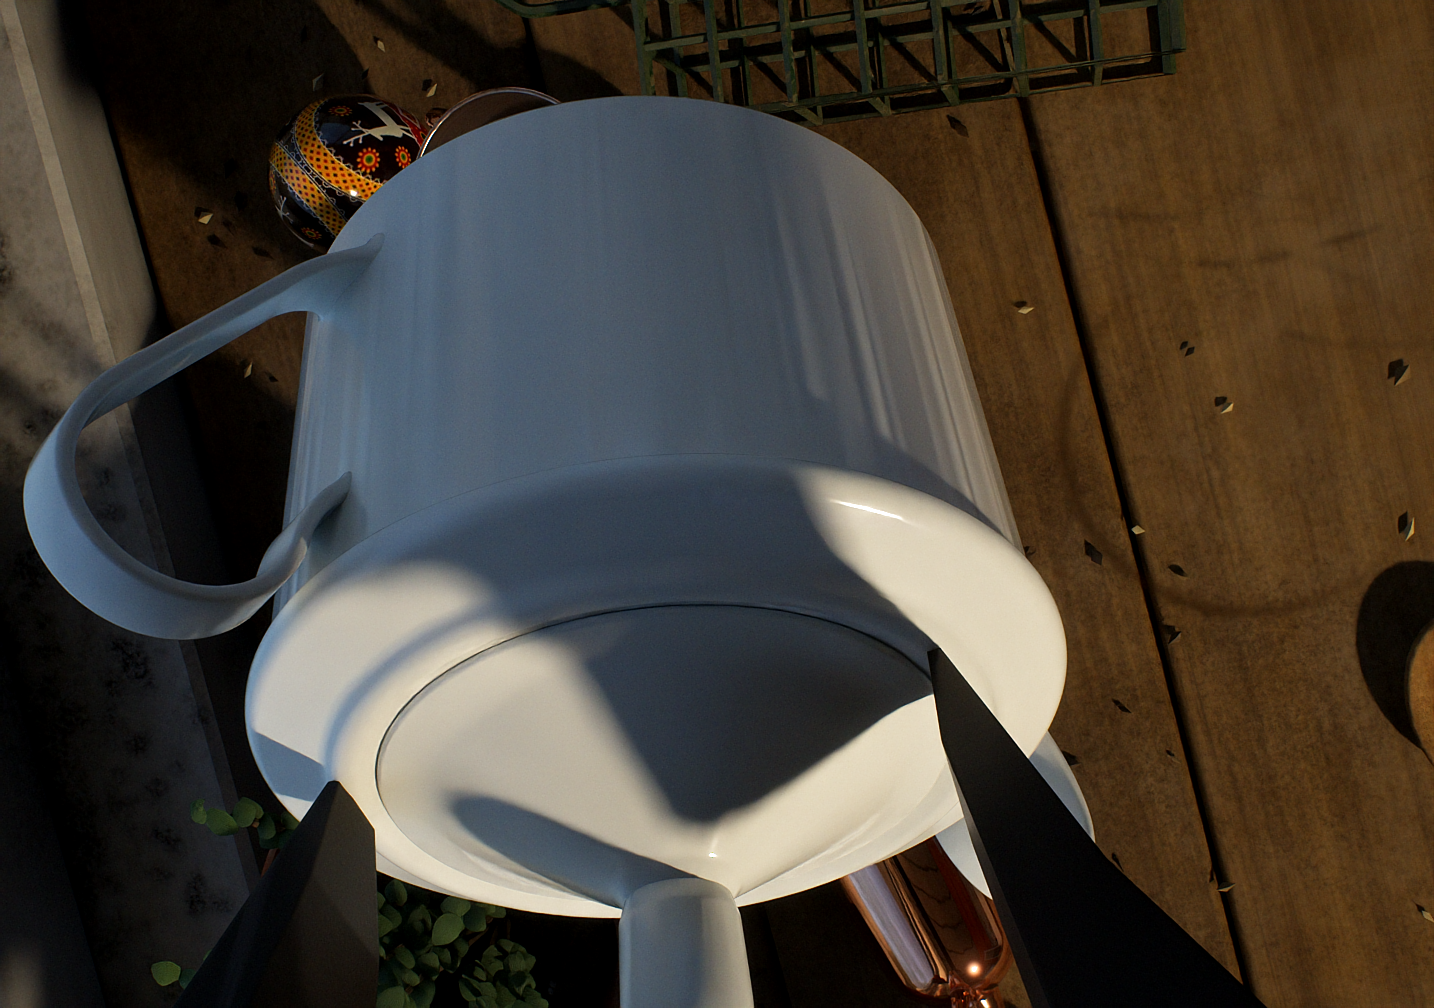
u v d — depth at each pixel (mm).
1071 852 153
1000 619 187
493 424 177
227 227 498
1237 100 434
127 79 500
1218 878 483
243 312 191
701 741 182
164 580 163
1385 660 441
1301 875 451
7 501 489
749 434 174
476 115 357
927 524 175
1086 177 444
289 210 427
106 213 495
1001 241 451
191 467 506
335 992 184
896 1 450
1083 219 446
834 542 173
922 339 202
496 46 475
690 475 167
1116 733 457
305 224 428
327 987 182
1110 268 445
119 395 178
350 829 195
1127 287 445
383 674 180
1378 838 445
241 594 169
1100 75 417
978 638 188
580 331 182
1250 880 454
